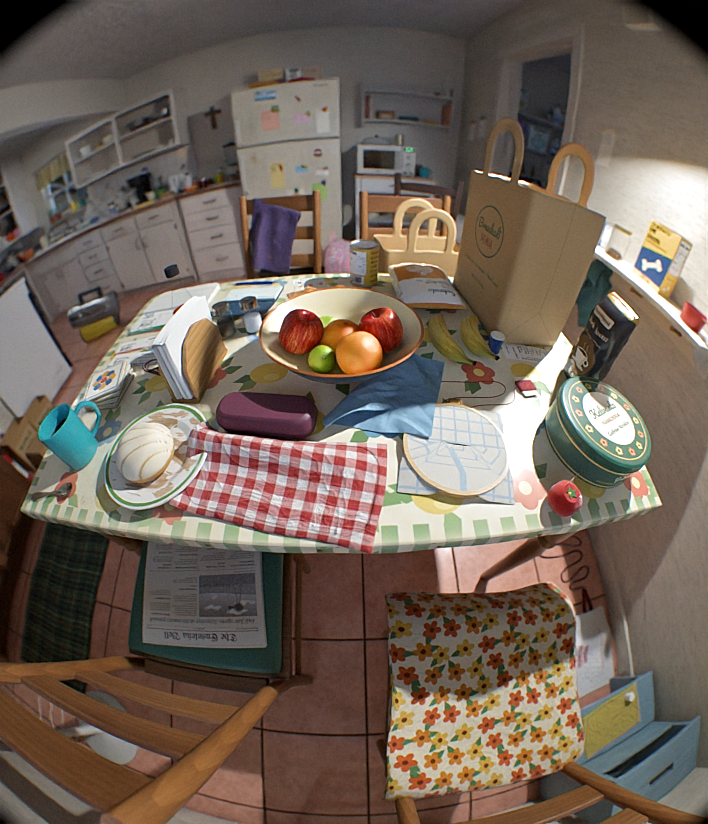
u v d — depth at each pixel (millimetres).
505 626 490
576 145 329
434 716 397
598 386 430
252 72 1296
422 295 646
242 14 568
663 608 574
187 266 2375
